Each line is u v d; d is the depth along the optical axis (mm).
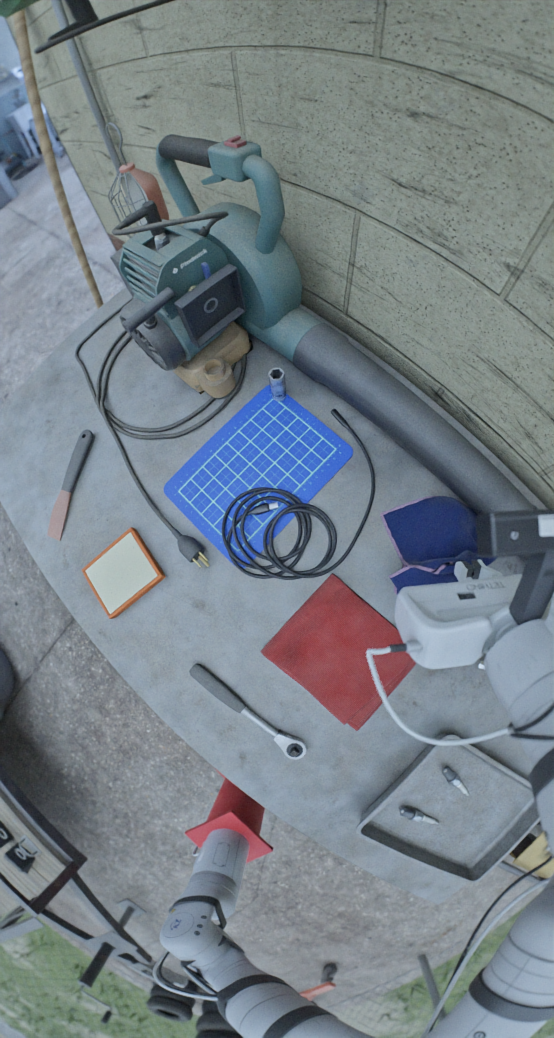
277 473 513
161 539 498
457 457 436
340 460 516
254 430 526
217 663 465
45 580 1251
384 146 230
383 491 510
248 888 984
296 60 164
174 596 483
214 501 505
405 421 449
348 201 328
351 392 471
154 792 1085
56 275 1606
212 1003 642
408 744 439
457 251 296
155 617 477
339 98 196
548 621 242
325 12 95
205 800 1084
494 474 431
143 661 464
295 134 268
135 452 525
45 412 544
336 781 429
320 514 504
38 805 1033
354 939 895
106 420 523
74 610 477
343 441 521
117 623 474
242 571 482
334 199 337
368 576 487
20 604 1230
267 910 952
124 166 335
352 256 410
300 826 412
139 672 461
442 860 380
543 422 397
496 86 110
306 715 450
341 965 839
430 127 183
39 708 1141
